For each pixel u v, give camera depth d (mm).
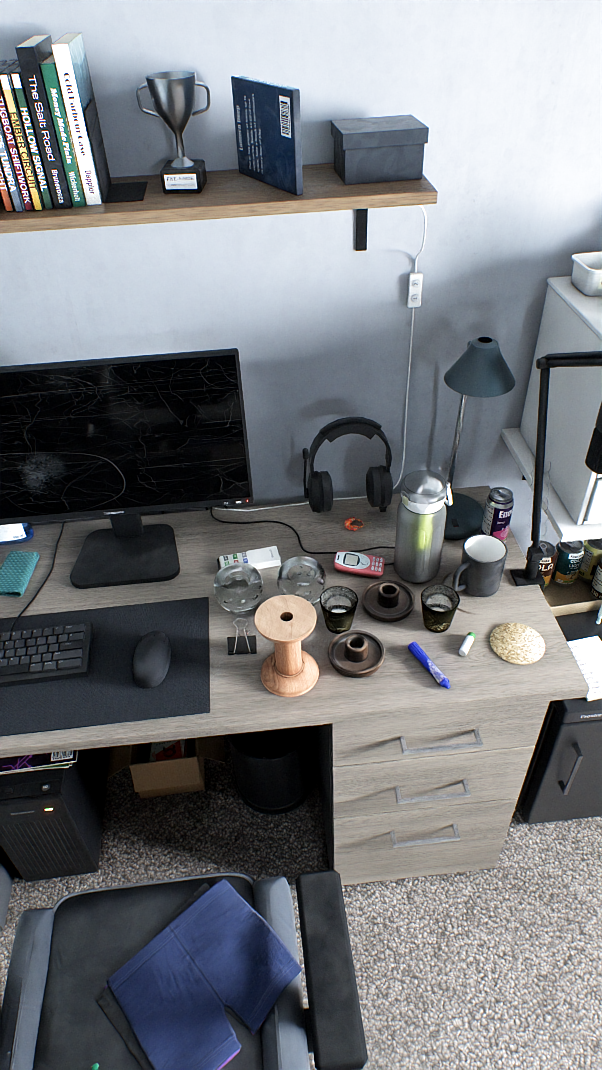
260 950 1119
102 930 1168
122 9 1026
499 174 1224
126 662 1260
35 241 1223
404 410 1518
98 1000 1090
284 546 1483
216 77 1092
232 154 1164
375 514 1551
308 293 1329
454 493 1568
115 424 1243
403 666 1234
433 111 1151
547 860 1703
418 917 1617
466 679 1208
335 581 1399
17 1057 1029
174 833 1788
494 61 1113
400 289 1341
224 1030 1049
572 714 1439
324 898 1033
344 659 1236
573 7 1077
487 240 1296
